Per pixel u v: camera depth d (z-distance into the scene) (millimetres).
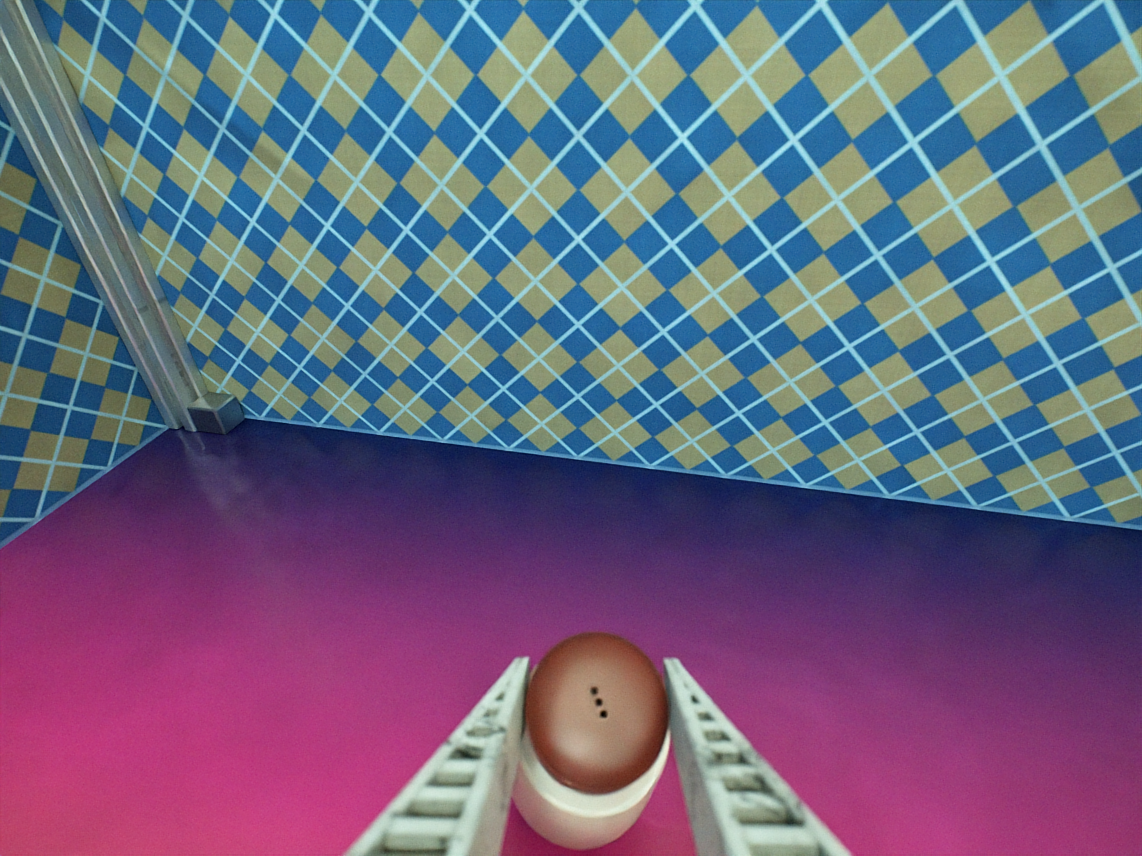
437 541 382
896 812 246
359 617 332
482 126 327
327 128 347
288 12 315
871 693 291
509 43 301
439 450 468
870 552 371
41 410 395
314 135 351
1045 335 327
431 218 366
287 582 354
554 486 428
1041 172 284
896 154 292
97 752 269
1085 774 258
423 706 287
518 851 235
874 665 304
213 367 483
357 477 439
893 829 240
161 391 475
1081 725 276
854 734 274
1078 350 328
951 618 328
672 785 255
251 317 443
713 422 409
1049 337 328
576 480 434
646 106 304
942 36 262
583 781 133
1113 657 306
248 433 490
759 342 367
